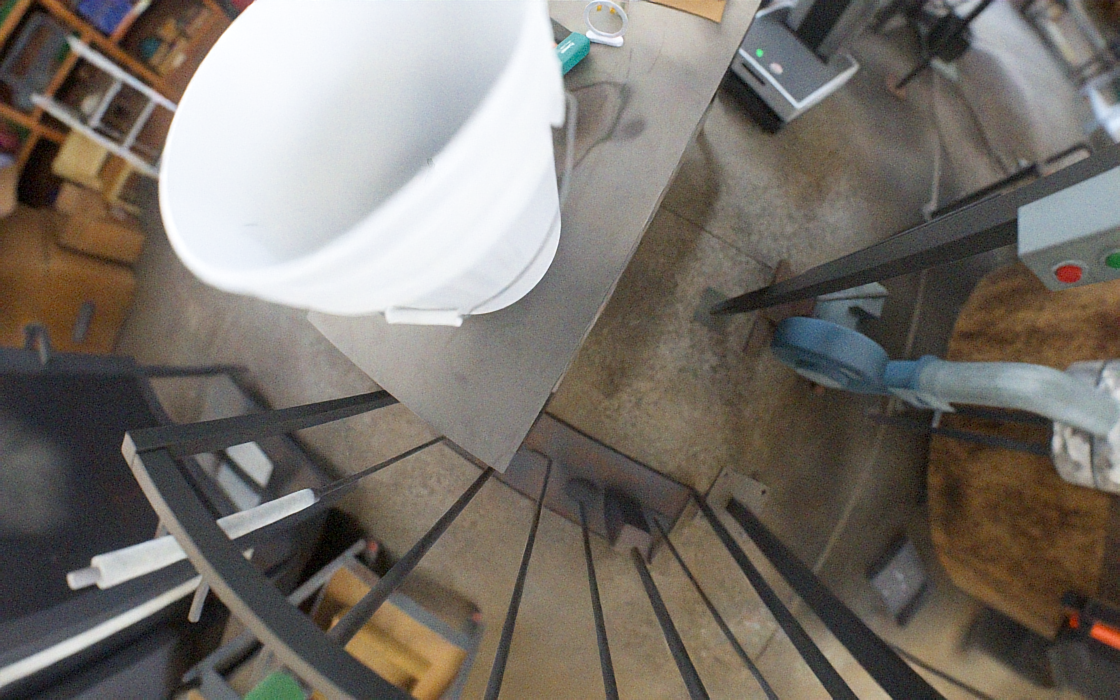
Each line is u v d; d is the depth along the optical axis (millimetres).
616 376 1153
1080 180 144
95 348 967
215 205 180
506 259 300
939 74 1579
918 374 620
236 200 205
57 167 771
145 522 338
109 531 253
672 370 1157
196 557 118
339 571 743
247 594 122
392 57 319
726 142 1381
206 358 1122
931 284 1228
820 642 845
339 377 1132
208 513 150
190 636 288
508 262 311
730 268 1246
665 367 1160
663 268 1246
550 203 350
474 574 959
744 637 878
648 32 605
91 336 938
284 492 875
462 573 959
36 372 289
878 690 725
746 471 1062
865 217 1305
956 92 1548
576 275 486
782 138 1393
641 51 591
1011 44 1803
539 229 339
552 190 348
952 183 1366
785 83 1171
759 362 1160
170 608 280
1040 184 187
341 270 149
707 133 1390
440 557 972
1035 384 349
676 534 1008
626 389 1141
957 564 723
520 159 193
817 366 844
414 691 586
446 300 299
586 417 1117
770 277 1238
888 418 984
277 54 224
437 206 158
